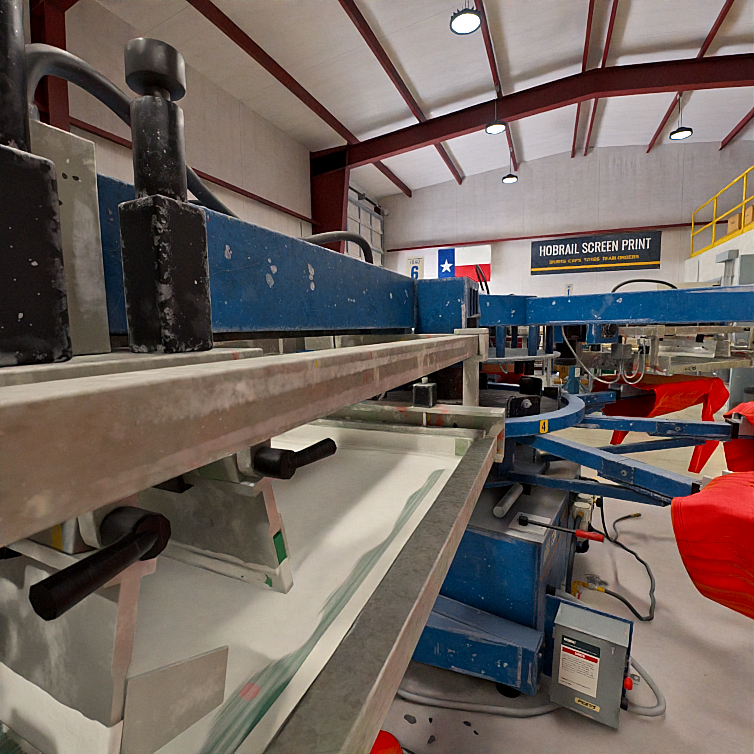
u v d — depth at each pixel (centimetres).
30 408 10.3
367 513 54.3
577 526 157.6
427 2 511.9
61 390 11.4
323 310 58.4
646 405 251.8
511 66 660.1
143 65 24.7
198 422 15.6
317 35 550.2
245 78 622.1
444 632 132.9
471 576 143.3
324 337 103.8
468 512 50.9
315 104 696.1
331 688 23.4
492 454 72.3
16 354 18.3
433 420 83.6
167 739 18.1
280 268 48.7
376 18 530.9
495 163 1053.9
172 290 26.3
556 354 157.4
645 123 849.3
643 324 226.9
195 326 28.1
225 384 16.9
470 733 118.0
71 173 25.5
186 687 18.9
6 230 17.7
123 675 16.7
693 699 124.9
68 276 25.7
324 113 724.8
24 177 18.3
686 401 223.9
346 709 22.1
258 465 25.8
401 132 802.7
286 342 97.0
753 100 717.0
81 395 11.5
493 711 123.5
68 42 425.5
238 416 17.7
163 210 25.4
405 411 85.8
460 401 100.6
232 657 30.1
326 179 880.6
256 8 492.2
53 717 17.4
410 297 94.6
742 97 712.5
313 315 56.0
